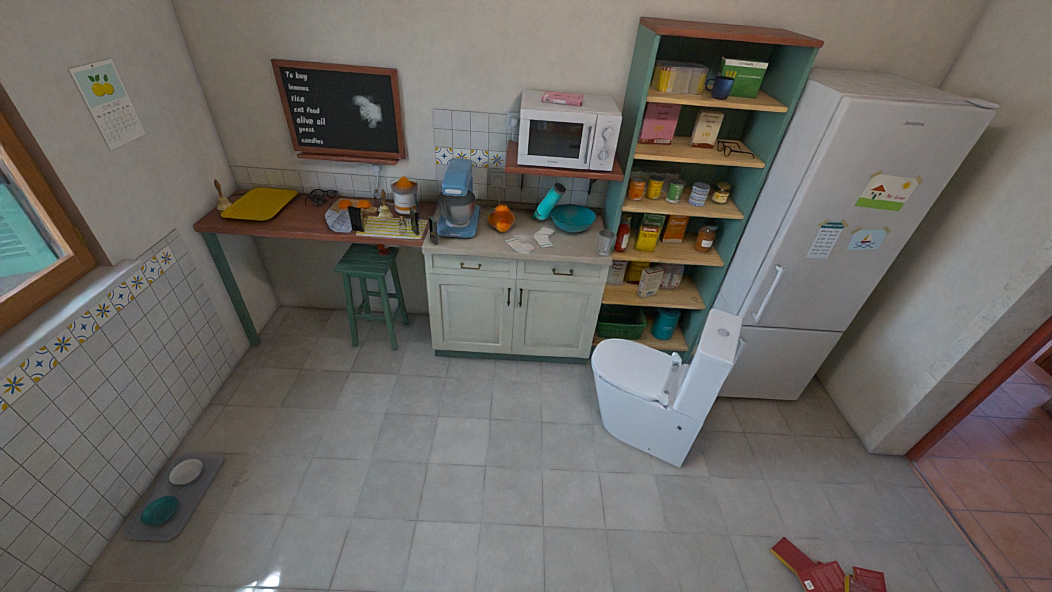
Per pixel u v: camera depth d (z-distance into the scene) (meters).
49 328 1.554
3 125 1.453
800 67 1.931
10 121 1.497
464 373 2.819
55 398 1.651
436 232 2.262
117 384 1.907
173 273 2.183
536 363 2.933
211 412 2.463
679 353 3.004
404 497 2.163
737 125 2.378
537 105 2.025
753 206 2.322
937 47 2.153
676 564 2.009
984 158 2.020
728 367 1.899
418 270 3.004
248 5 2.078
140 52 1.928
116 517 1.943
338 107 2.345
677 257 2.533
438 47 2.177
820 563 2.039
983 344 2.011
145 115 1.973
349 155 2.495
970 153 2.084
